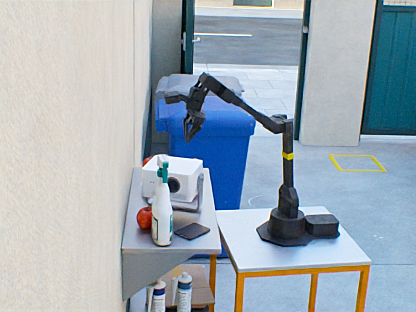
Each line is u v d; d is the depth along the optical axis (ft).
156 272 6.599
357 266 7.166
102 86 4.276
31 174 2.058
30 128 2.031
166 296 8.014
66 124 2.762
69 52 2.813
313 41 18.181
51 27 2.369
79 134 3.181
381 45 18.947
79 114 3.169
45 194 2.304
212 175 11.607
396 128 19.850
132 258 6.529
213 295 8.637
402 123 19.813
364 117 19.609
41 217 2.236
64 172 2.728
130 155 7.791
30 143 2.035
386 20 18.706
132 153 8.250
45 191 2.303
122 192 6.444
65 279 2.804
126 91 6.822
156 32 17.838
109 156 4.893
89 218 3.660
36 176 2.138
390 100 19.539
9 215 1.775
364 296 7.318
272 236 7.582
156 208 6.260
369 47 18.334
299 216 7.567
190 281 7.215
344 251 7.355
